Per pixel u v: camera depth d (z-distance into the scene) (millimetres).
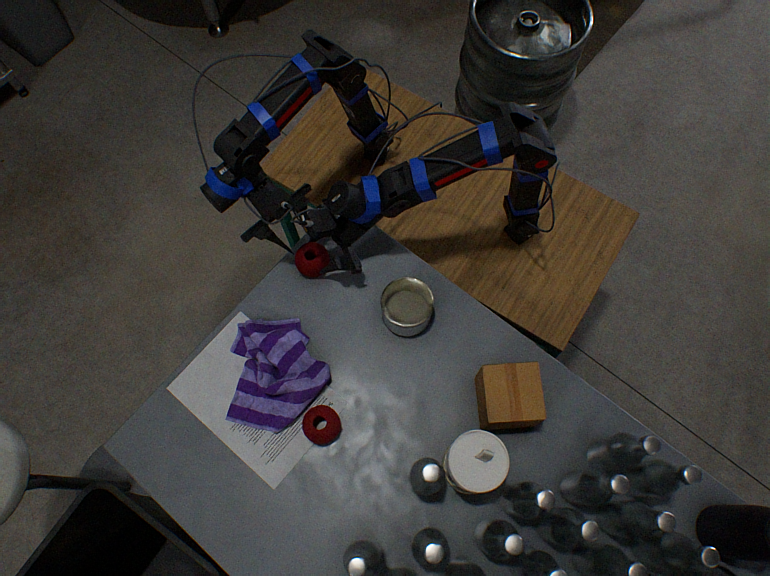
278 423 1086
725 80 2287
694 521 1022
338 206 1021
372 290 1192
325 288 1196
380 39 2389
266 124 986
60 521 1182
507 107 935
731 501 1033
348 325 1166
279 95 989
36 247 2077
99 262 2051
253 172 1033
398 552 1015
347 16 2437
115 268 2041
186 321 1965
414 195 1015
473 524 1029
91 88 2330
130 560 1572
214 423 1101
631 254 2023
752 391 1844
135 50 2396
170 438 1093
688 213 2076
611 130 2209
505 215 1356
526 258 1316
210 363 1143
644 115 2231
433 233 1343
